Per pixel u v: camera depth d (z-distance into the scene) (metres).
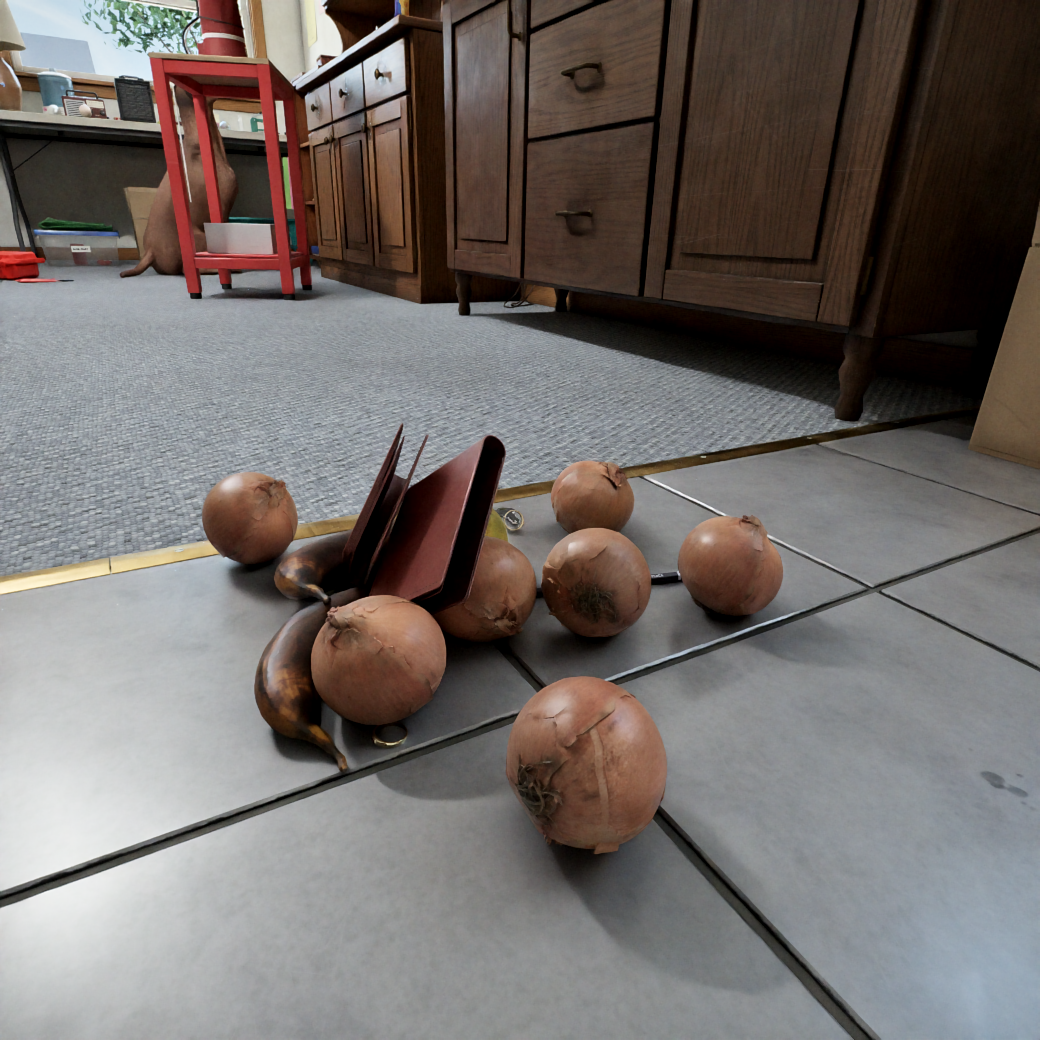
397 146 2.339
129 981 0.250
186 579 0.529
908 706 0.409
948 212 0.941
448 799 0.333
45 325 1.727
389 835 0.313
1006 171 0.972
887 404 1.152
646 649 0.457
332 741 0.359
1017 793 0.347
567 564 0.438
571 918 0.277
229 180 3.427
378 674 0.347
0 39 3.332
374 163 2.558
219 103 4.419
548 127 1.504
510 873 0.296
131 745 0.361
